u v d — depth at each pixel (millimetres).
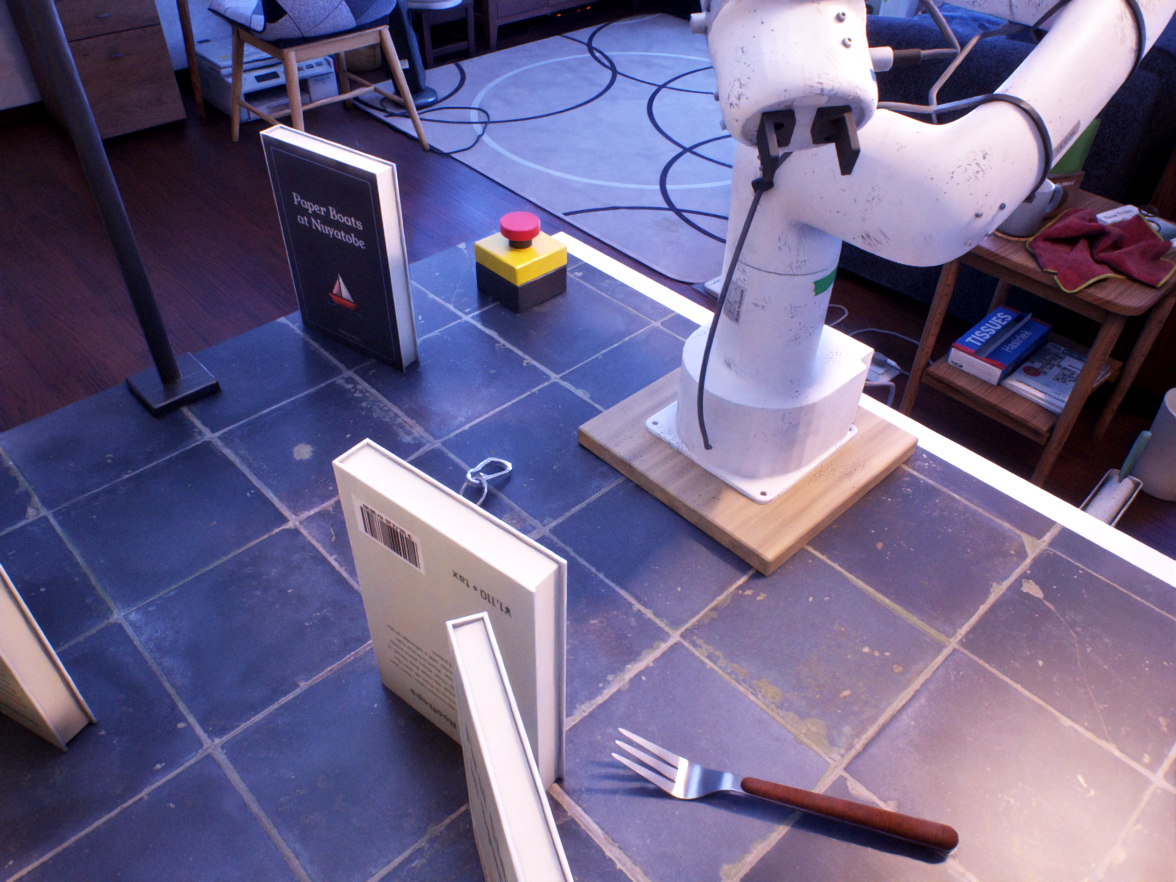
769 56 419
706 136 3246
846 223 548
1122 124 1852
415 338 834
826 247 610
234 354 856
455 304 928
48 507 702
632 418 767
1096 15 512
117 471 733
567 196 2870
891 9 3650
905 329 2356
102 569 656
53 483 722
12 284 2441
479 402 809
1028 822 526
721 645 616
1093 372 1640
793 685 593
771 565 655
